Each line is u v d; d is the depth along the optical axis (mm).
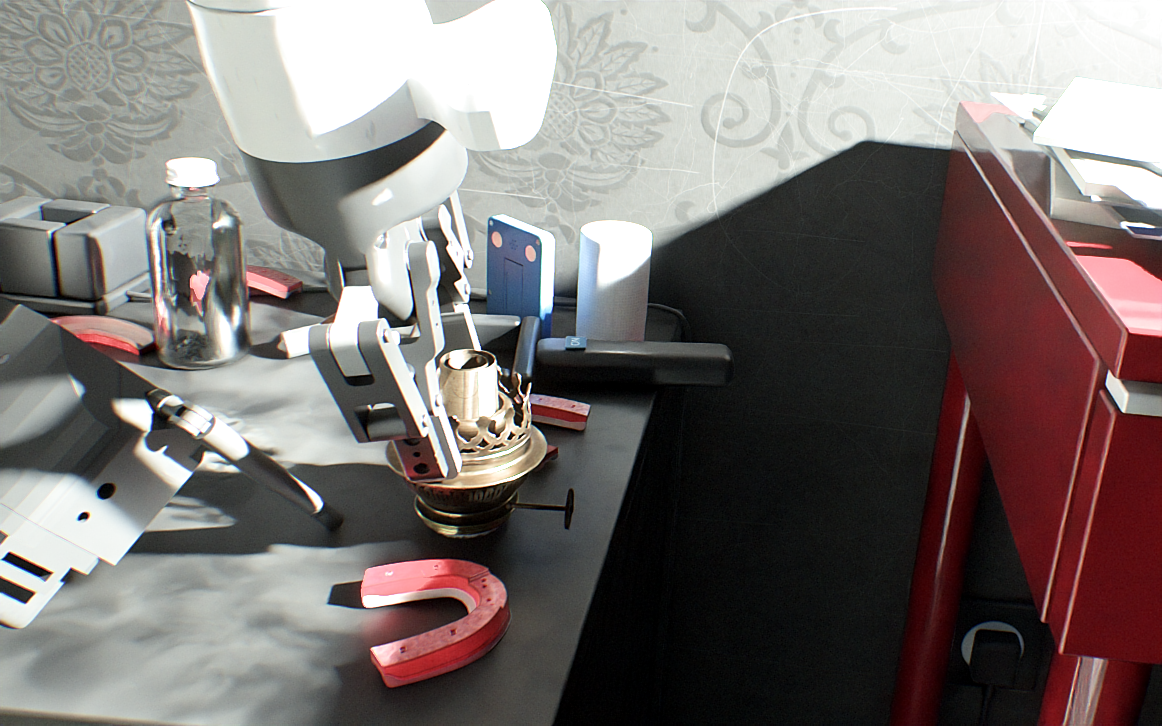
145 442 404
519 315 693
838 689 904
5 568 372
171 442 413
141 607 418
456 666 404
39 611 395
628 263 668
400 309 405
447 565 444
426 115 373
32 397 393
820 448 830
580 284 681
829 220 769
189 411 405
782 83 738
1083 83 638
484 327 663
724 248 777
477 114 347
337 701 383
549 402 591
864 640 887
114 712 368
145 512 411
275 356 633
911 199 764
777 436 827
